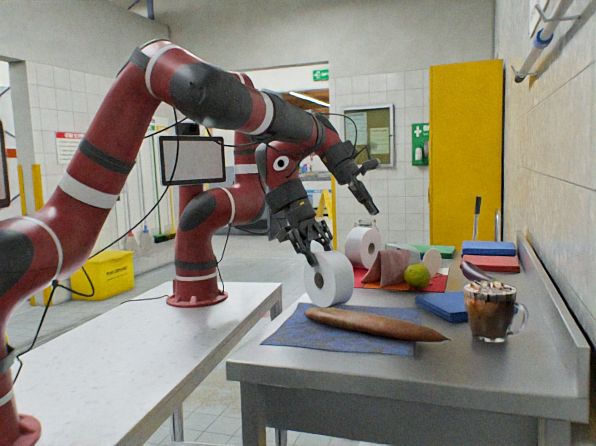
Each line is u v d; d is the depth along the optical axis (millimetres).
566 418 778
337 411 981
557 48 1181
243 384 963
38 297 4783
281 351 986
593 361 817
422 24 5614
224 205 1651
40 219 909
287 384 921
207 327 1463
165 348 1314
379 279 1473
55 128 4824
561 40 1126
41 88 4672
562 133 1106
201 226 1640
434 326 1101
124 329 1480
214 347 1304
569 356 825
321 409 991
